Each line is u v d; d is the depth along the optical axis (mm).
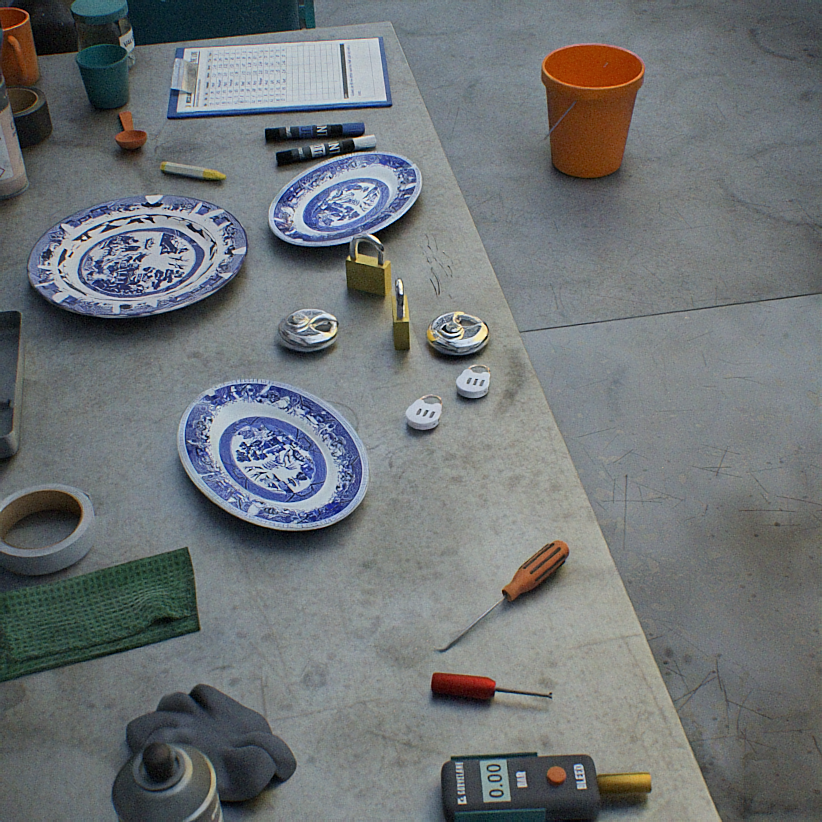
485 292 1524
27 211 1686
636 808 999
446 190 1701
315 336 1434
